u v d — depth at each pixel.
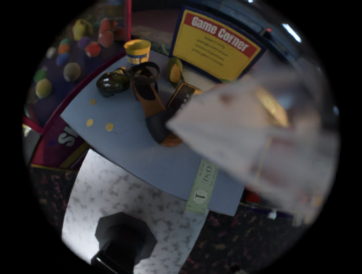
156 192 0.309
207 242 0.902
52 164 0.298
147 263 0.195
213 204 0.270
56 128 0.286
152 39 0.488
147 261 0.200
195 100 0.084
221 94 0.055
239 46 0.268
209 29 0.259
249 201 0.462
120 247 0.155
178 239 0.262
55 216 0.496
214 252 0.851
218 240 0.933
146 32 0.511
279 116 0.550
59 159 0.346
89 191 0.246
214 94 0.059
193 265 0.728
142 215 0.270
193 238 0.273
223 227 1.015
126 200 0.274
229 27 0.225
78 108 0.256
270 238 1.036
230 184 0.304
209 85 0.430
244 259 0.826
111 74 0.240
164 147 0.293
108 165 0.296
